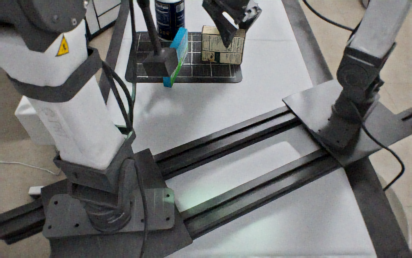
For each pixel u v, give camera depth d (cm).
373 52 50.2
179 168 58.3
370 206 56.2
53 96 25.4
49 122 29.4
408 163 166.3
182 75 76.9
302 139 65.3
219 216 49.9
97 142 33.4
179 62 76.3
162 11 79.1
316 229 52.8
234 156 62.0
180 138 64.5
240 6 65.7
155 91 73.4
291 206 55.4
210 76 76.9
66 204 48.8
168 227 46.9
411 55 229.0
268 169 60.2
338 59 223.3
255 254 49.8
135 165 41.7
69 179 40.0
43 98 25.8
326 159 57.6
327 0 278.8
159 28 83.9
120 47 84.9
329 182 58.8
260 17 96.0
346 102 59.1
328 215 54.5
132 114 37.3
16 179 153.6
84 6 22.0
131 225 46.9
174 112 69.2
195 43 85.7
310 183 58.5
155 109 69.6
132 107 36.4
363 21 49.1
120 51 83.2
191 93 73.3
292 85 76.1
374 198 57.5
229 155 62.1
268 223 53.2
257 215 54.1
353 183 59.1
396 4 44.5
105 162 35.4
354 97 56.1
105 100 71.9
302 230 52.6
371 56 50.2
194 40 86.6
